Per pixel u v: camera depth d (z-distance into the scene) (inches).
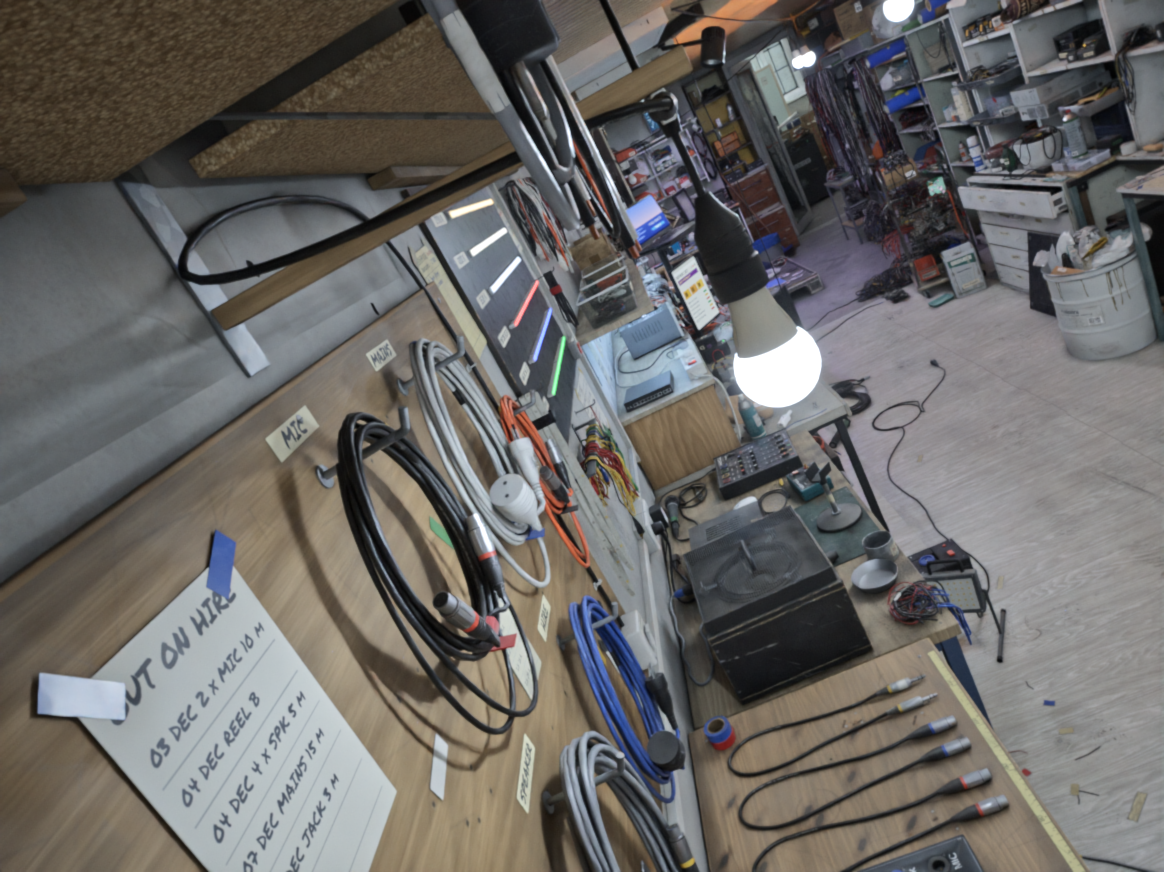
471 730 26.48
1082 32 150.35
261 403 23.38
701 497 98.98
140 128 18.17
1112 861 67.38
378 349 34.25
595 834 27.35
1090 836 70.42
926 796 45.36
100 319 19.35
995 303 188.88
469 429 41.45
